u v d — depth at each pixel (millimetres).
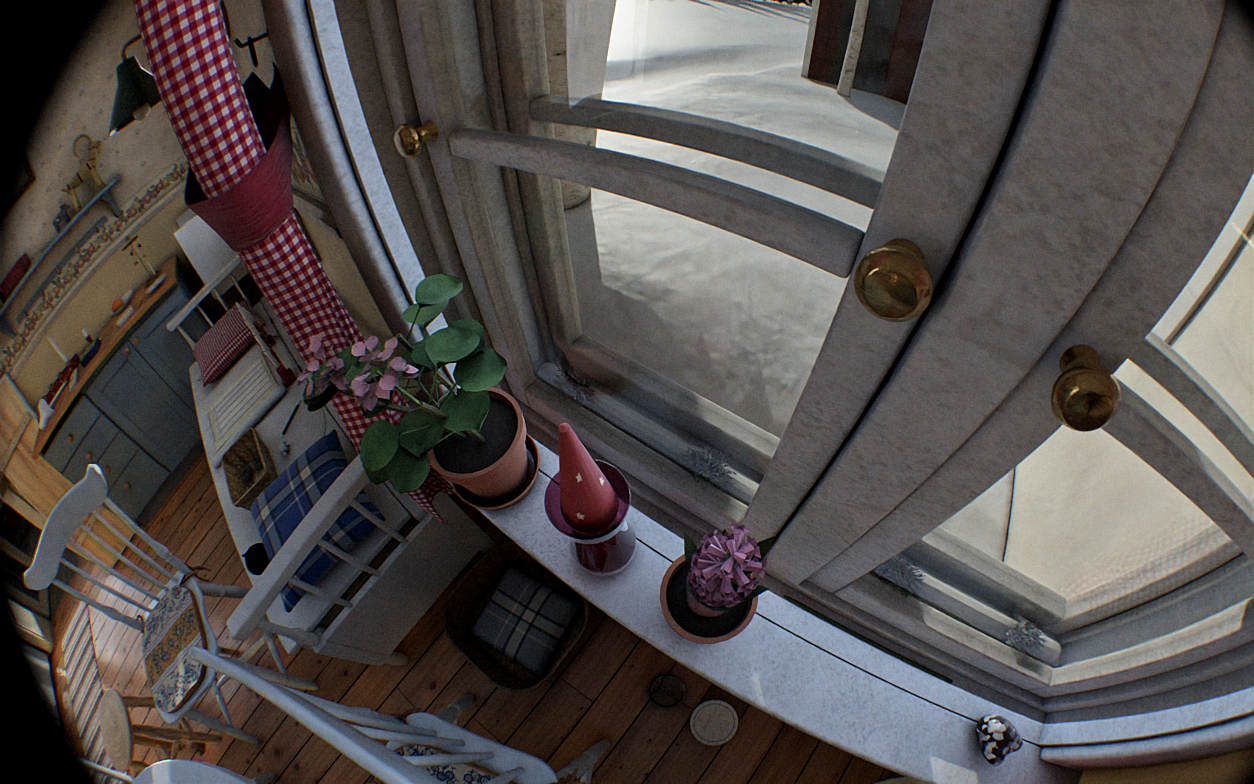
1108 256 97
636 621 454
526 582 1161
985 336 156
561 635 1095
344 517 745
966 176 127
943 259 157
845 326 215
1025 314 136
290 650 615
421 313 400
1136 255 94
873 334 207
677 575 422
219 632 885
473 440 474
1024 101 98
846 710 385
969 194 131
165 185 868
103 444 738
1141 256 92
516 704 985
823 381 252
